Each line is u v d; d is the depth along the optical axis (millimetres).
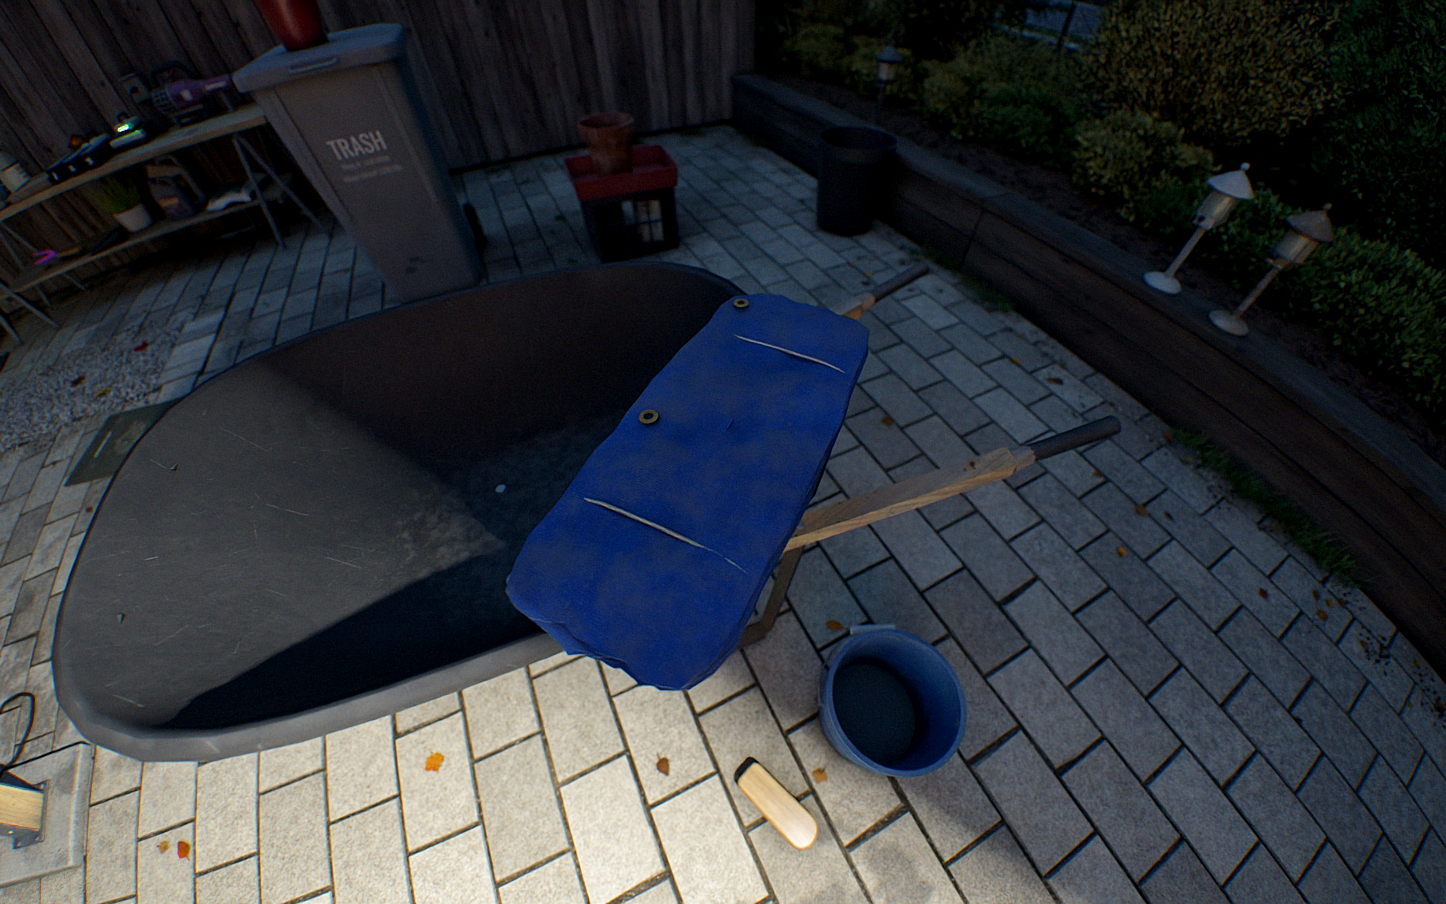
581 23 2551
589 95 2854
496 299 786
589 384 910
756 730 957
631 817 861
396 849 811
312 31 1220
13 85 1473
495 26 2385
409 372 786
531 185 2734
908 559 1200
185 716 382
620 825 852
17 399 1626
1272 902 705
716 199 2561
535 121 2829
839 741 772
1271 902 705
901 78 2725
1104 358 1642
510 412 881
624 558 408
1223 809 822
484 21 2346
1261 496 1311
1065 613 1102
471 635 655
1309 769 849
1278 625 1055
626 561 405
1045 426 1489
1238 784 847
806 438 496
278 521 642
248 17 1866
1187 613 1089
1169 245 1752
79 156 1610
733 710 982
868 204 2149
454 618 687
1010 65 2547
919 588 1151
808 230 2326
